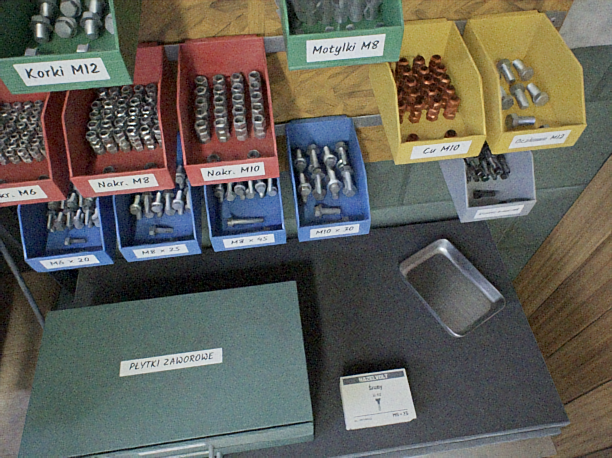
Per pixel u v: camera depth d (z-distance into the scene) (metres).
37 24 0.437
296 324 0.733
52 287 0.918
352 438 0.765
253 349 0.711
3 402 0.797
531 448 0.777
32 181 0.502
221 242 0.650
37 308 0.823
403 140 0.579
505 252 1.229
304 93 0.676
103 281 0.926
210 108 0.610
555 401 0.798
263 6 0.559
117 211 0.633
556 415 0.785
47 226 0.669
